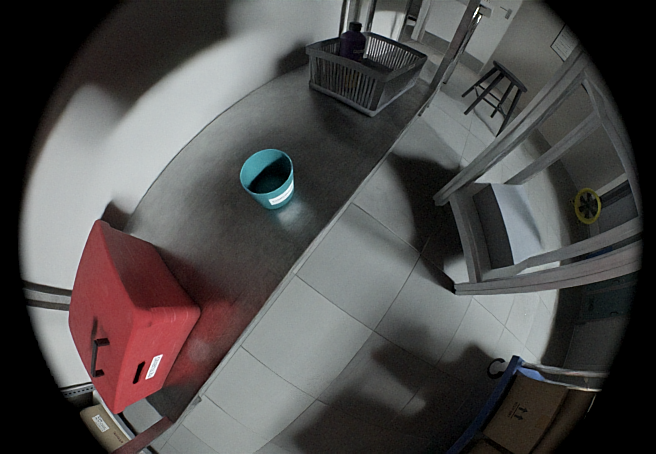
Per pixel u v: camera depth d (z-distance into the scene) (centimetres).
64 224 14.0
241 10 25.4
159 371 22.8
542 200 79.0
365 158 46.9
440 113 86.5
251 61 46.0
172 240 37.4
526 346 50.5
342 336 52.6
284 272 37.8
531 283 25.7
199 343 31.4
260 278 37.0
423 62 46.2
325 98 53.6
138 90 21.3
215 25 24.5
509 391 30.5
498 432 19.8
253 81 54.3
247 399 43.2
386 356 51.1
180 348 29.4
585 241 20.2
